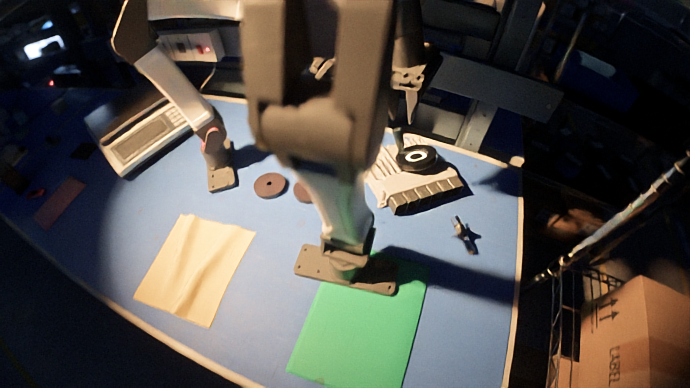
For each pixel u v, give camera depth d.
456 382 0.447
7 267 1.417
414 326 0.491
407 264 0.550
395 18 0.125
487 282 0.542
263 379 0.439
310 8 0.139
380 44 0.124
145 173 0.667
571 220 1.454
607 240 1.734
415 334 0.486
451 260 0.565
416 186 0.602
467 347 0.477
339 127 0.164
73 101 0.927
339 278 0.504
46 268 1.445
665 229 1.840
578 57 0.945
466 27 0.523
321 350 0.465
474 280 0.544
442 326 0.496
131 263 0.531
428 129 0.801
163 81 0.420
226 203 0.618
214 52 0.639
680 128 0.734
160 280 0.516
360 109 0.151
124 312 0.478
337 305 0.506
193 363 1.254
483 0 0.698
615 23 2.936
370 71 0.135
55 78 0.924
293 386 0.436
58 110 0.854
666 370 0.267
